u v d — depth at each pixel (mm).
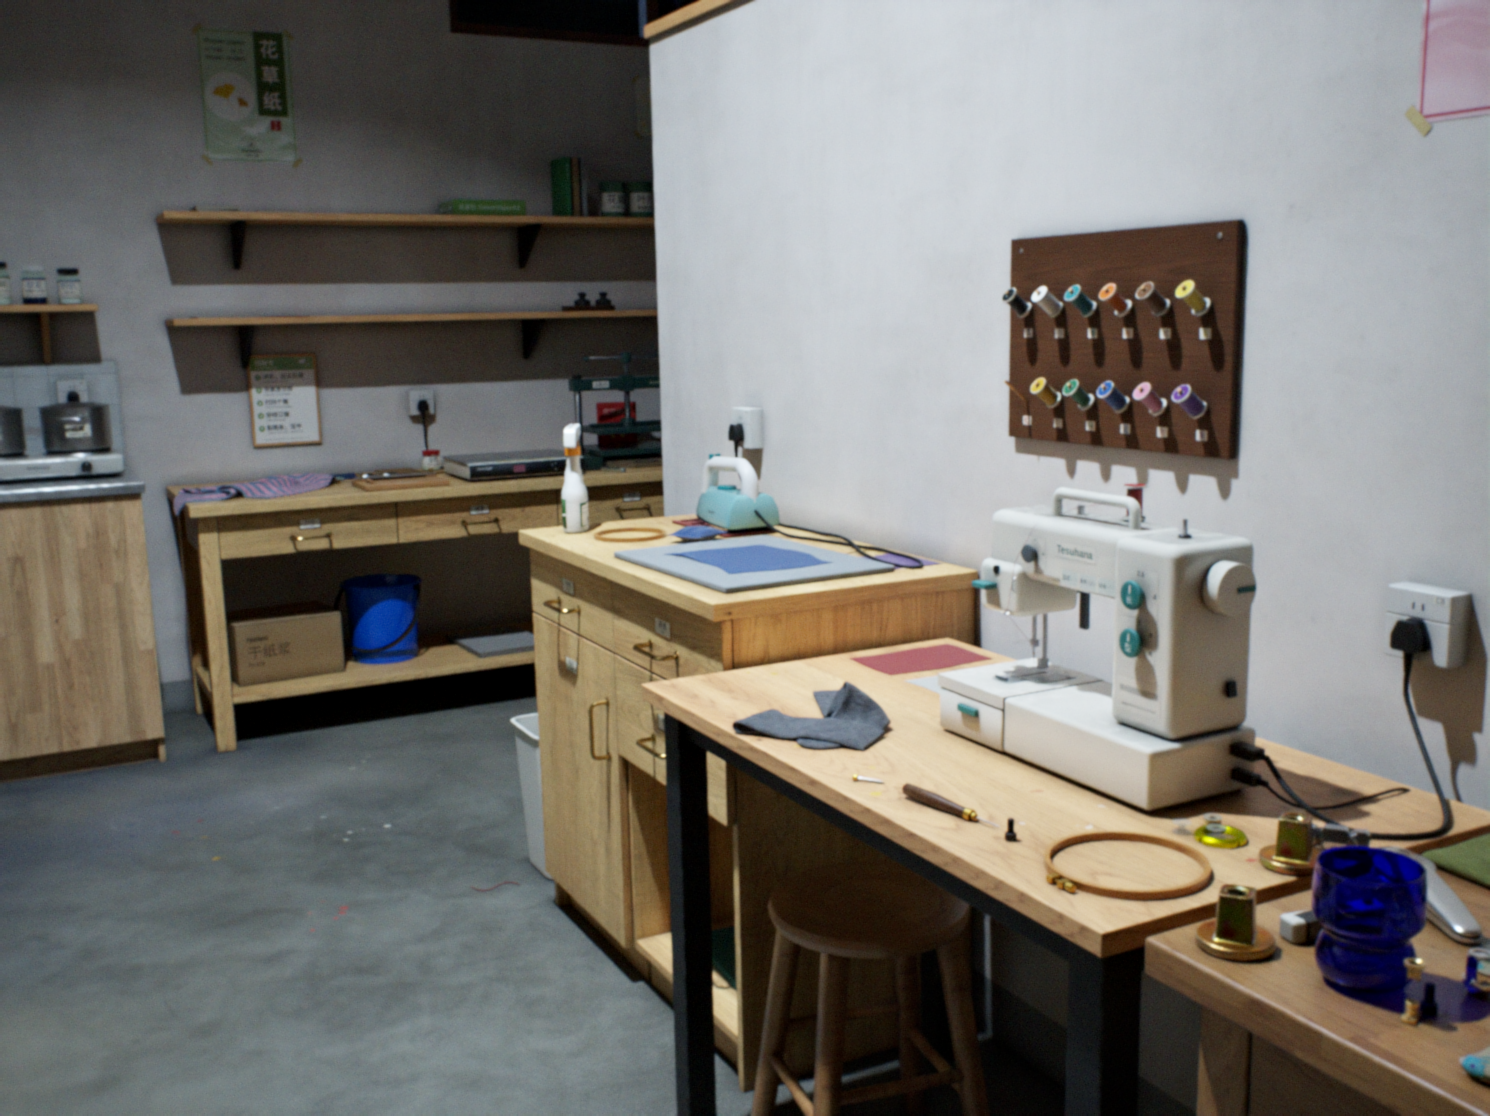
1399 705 1752
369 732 4596
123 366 4648
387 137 4932
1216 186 1926
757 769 1955
